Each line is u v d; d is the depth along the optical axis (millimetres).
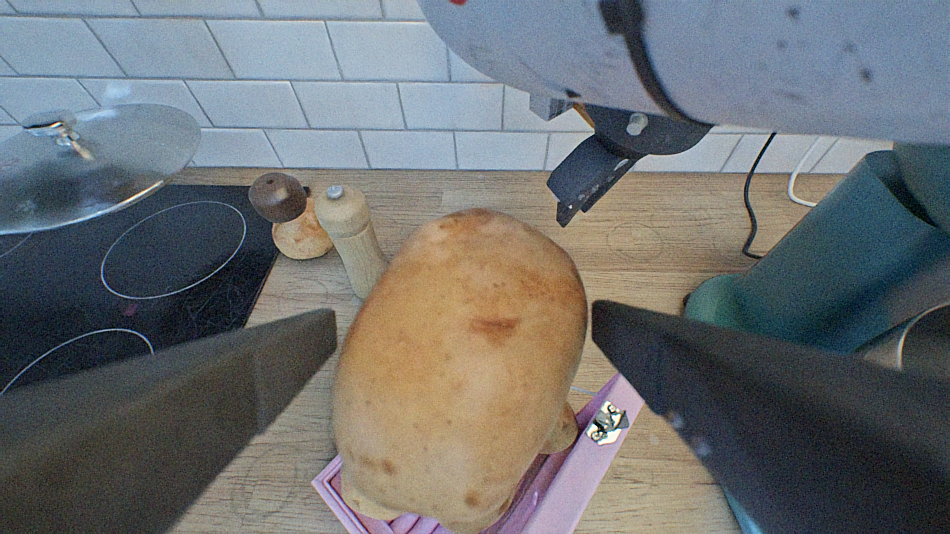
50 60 506
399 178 629
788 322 369
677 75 72
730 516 338
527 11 86
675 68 70
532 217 573
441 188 614
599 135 302
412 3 446
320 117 566
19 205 348
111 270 500
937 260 271
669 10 61
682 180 628
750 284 420
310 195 602
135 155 389
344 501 296
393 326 96
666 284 496
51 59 505
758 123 76
